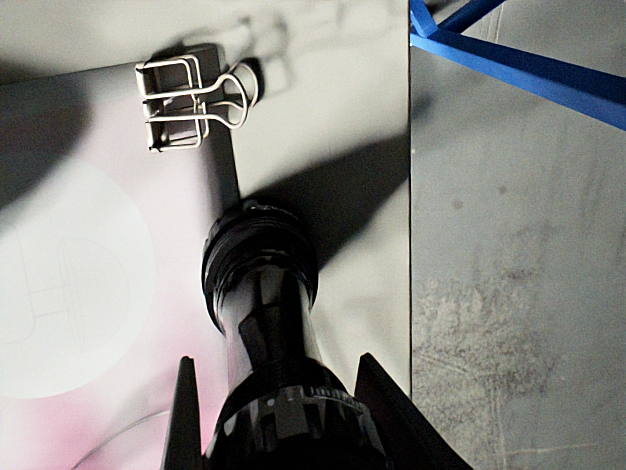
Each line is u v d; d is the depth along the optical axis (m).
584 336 1.157
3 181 0.164
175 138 0.169
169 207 0.170
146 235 0.170
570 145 1.116
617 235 1.146
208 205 0.171
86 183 0.167
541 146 1.109
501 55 0.615
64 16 0.162
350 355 0.182
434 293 1.108
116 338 0.172
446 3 1.060
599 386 1.171
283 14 0.170
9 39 0.161
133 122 0.167
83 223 0.167
